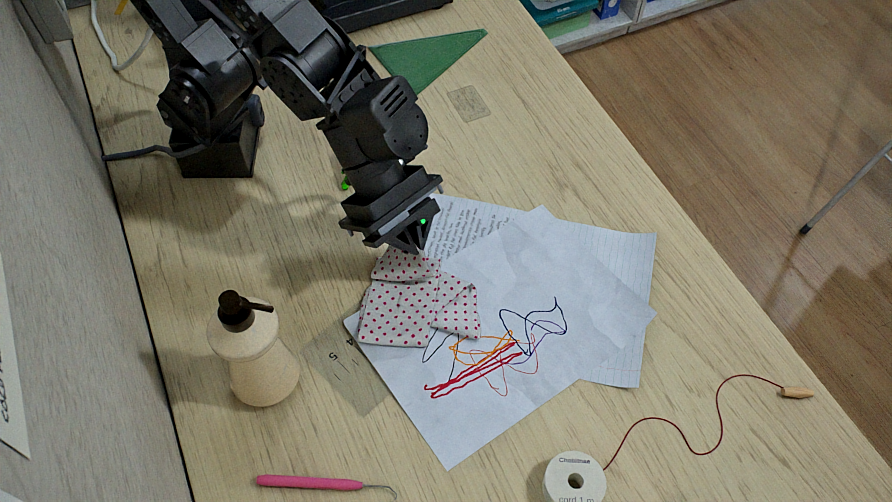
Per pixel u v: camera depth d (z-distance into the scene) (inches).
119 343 26.82
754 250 78.37
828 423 30.78
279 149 39.00
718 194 82.54
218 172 37.50
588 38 93.15
